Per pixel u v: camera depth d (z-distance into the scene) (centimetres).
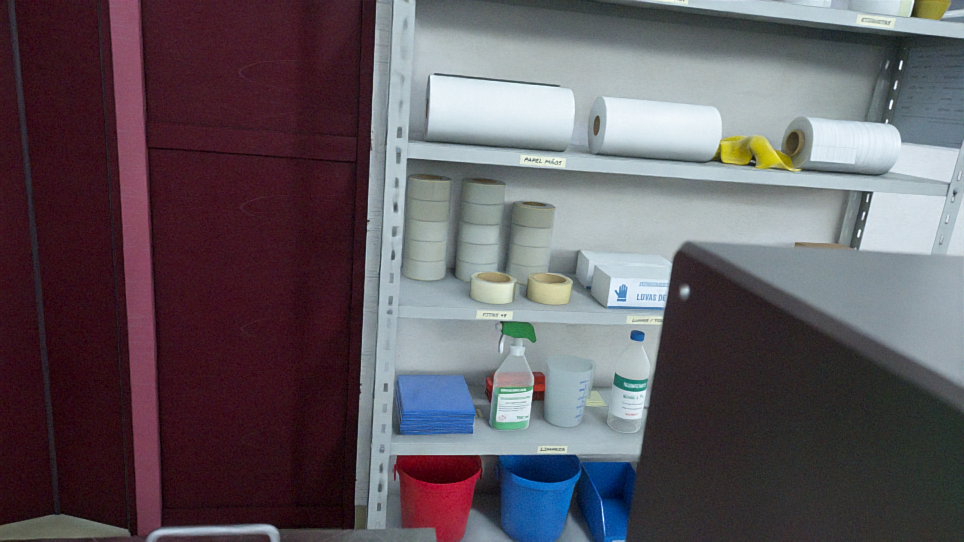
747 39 174.7
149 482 182.7
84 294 172.7
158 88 158.0
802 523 30.9
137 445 179.3
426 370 186.0
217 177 165.5
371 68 162.5
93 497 188.7
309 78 162.6
